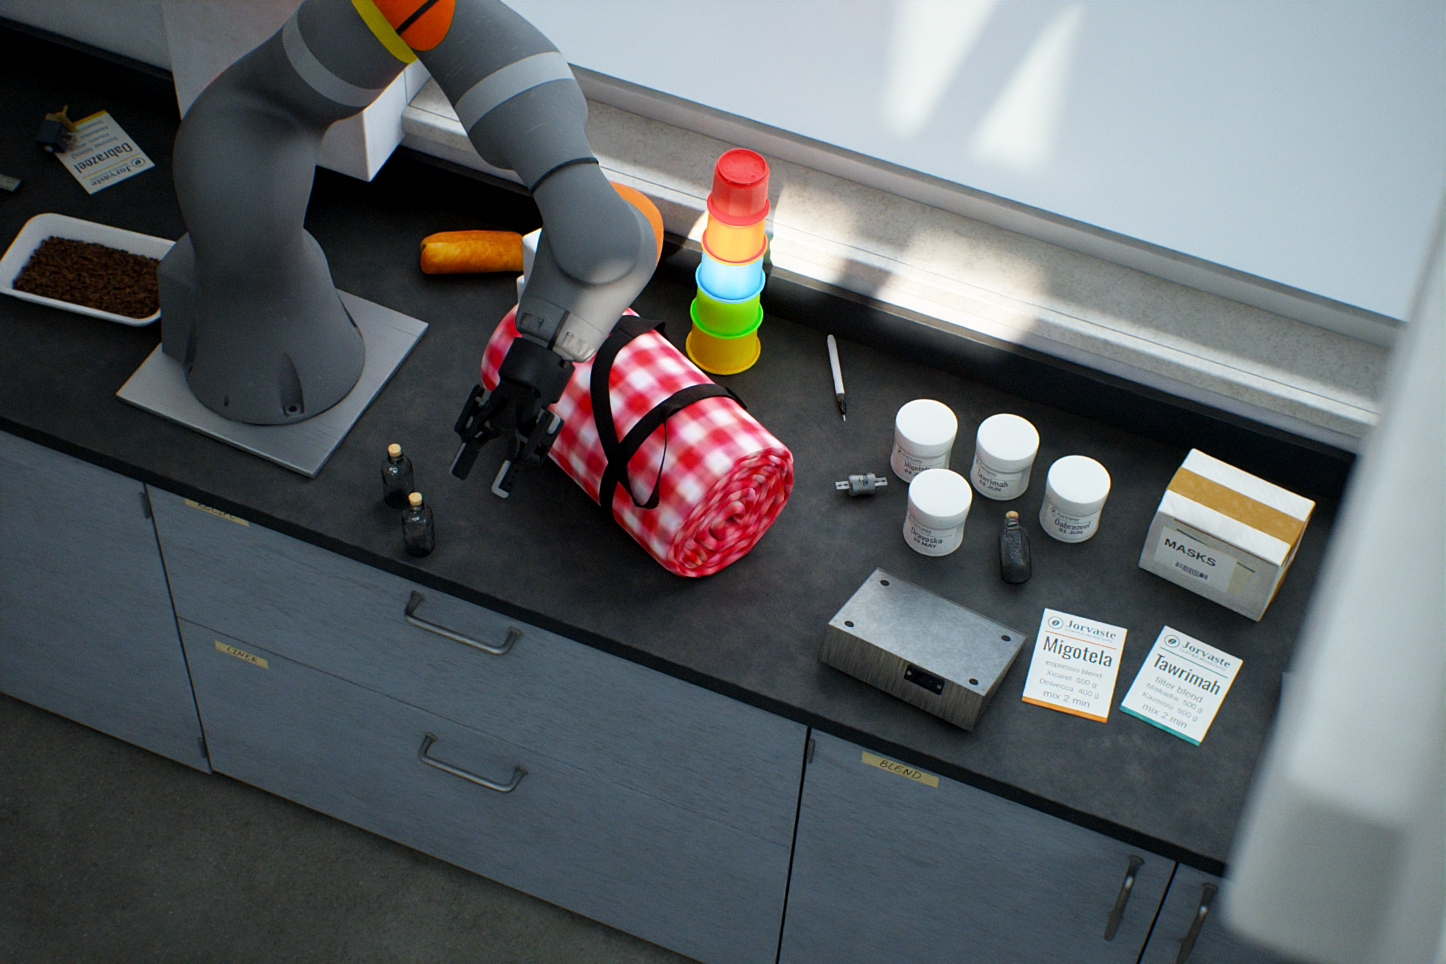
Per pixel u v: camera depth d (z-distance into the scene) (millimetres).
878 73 3054
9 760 3774
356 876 3666
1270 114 2856
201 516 3091
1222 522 2878
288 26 2684
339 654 3215
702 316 3104
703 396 2856
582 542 2966
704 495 2783
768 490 2894
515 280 3256
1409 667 298
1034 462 3085
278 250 2831
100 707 3631
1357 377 2991
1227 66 2829
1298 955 317
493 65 2516
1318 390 2974
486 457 3049
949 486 2941
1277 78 2813
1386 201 2882
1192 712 2838
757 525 2926
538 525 2980
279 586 3144
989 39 2941
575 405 2880
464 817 3421
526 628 2976
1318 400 2962
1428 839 219
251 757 3552
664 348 2926
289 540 3047
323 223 3312
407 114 3231
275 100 2773
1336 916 306
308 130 2826
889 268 3080
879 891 3109
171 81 3374
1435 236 386
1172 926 2892
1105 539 3006
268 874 3661
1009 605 2932
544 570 2935
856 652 2819
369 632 3139
